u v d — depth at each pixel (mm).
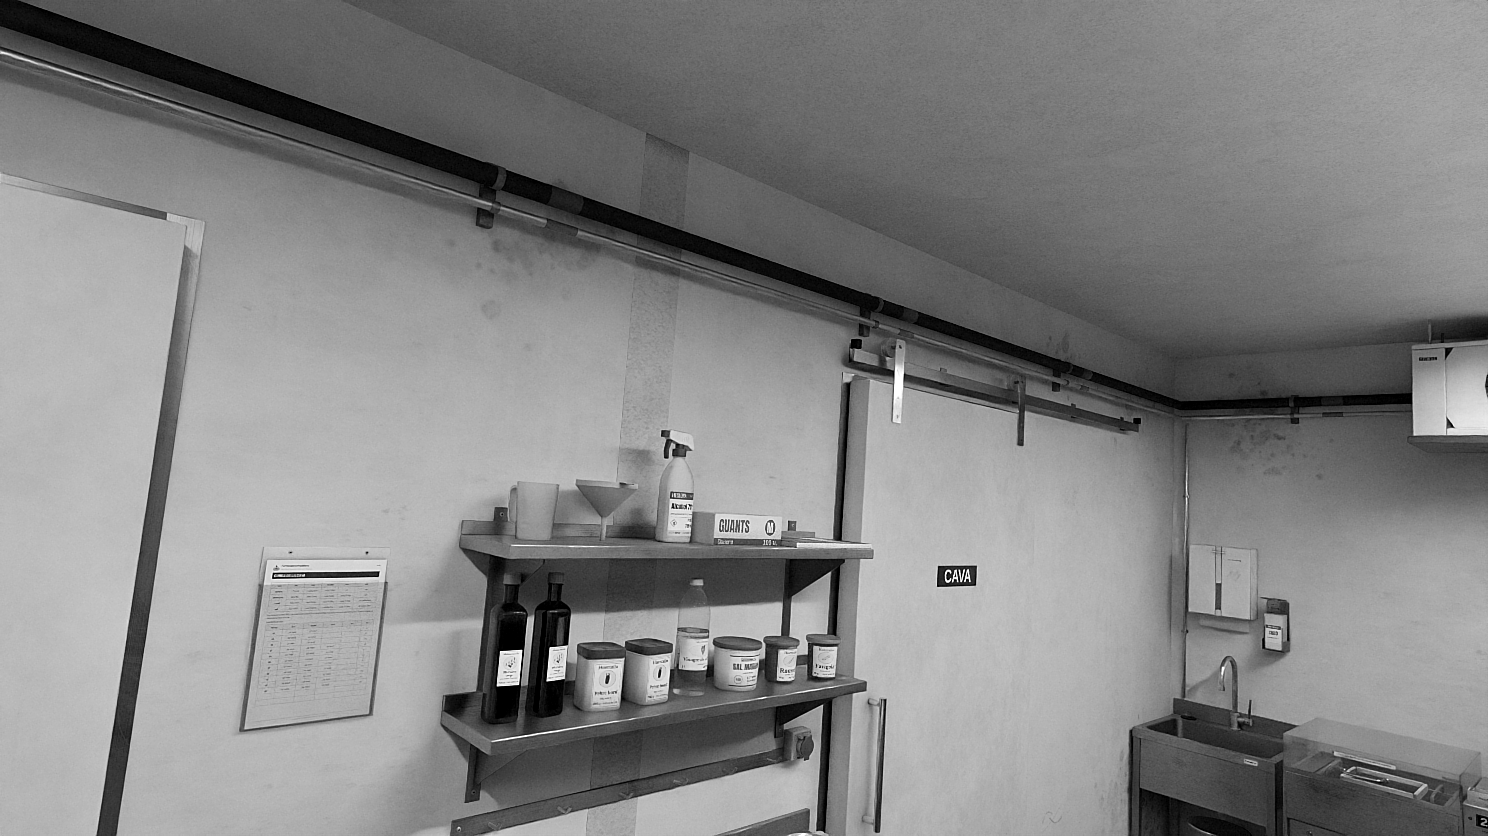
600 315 1952
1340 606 3732
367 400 1588
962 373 3001
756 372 2295
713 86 1801
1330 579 3771
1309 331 3595
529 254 1830
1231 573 3958
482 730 1545
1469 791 2892
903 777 2541
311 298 1526
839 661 2444
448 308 1701
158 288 1290
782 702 1991
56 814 1193
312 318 1526
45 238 1201
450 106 1717
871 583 2464
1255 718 3911
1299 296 3079
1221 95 1694
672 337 2095
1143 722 3981
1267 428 4032
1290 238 2483
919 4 1457
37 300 1193
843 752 2393
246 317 1454
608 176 1979
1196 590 4064
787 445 2370
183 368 1386
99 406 1237
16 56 1212
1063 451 3512
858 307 2607
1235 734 3897
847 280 2574
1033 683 3282
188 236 1396
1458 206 2169
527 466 1812
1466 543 3442
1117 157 2013
